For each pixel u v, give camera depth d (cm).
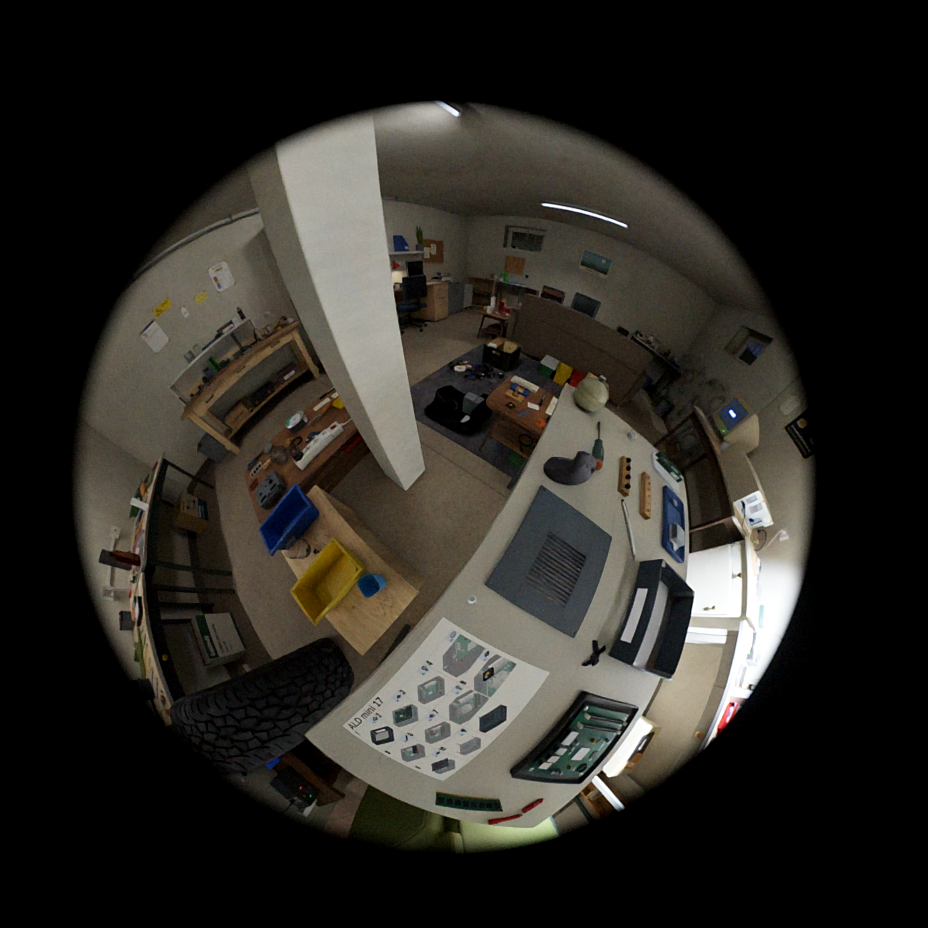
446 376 166.1
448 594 22.4
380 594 50.2
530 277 215.2
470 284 280.2
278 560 85.9
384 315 33.5
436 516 103.0
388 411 58.3
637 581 19.6
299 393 169.2
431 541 96.4
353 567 53.7
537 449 33.6
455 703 14.1
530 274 209.7
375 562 55.1
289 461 68.6
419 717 12.7
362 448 106.2
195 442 95.9
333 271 17.5
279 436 76.8
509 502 28.6
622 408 160.6
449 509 104.9
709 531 53.3
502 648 18.3
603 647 15.3
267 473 65.8
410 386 159.5
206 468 120.0
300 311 25.9
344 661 47.1
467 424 131.8
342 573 52.5
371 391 47.0
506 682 15.5
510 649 18.1
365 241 16.1
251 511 100.5
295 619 69.8
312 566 44.1
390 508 105.1
